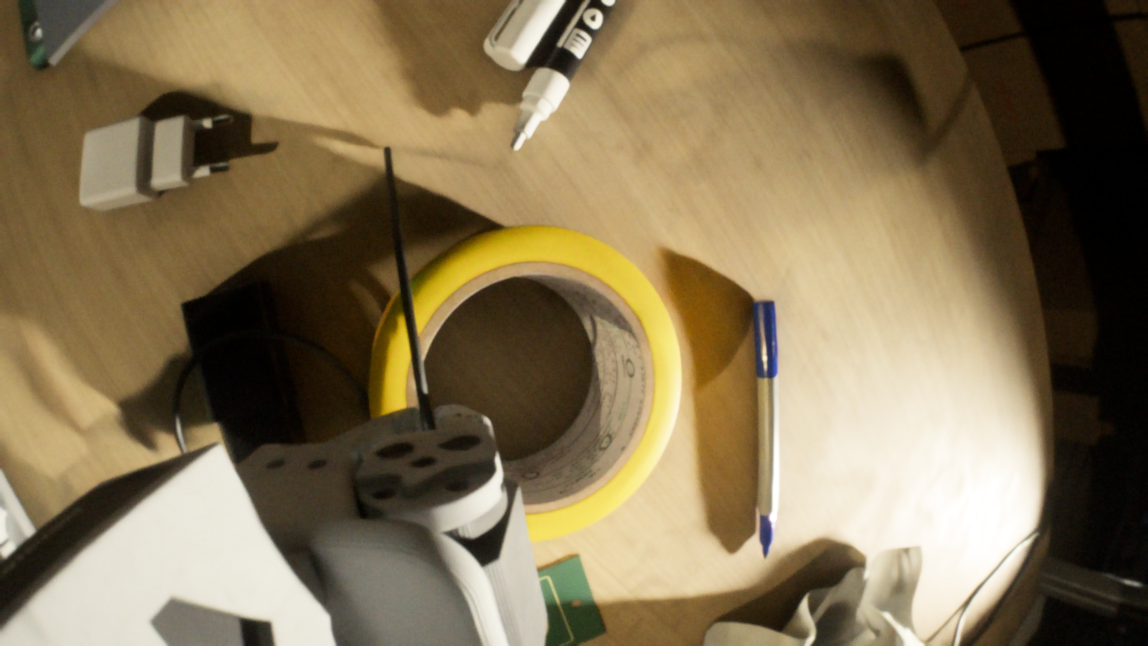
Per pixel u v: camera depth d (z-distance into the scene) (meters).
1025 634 0.571
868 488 0.307
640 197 0.232
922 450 0.330
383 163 0.193
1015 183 2.011
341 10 0.180
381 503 0.060
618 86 0.225
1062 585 0.512
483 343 0.212
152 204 0.159
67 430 0.146
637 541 0.244
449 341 0.208
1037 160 2.028
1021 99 1.180
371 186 0.192
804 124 0.265
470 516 0.061
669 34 0.232
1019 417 0.411
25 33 0.100
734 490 0.263
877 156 0.289
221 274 0.173
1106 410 1.395
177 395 0.149
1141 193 4.551
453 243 0.205
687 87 0.237
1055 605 4.018
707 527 0.259
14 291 0.130
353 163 0.189
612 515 0.238
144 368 0.162
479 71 0.203
